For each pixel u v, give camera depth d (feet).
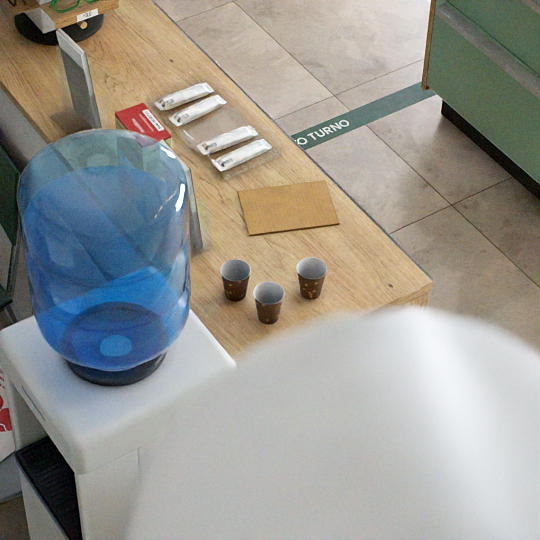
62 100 10.107
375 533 0.402
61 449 8.136
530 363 0.531
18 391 8.794
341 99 15.172
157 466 0.531
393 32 16.013
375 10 16.294
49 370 8.259
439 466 0.429
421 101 15.179
